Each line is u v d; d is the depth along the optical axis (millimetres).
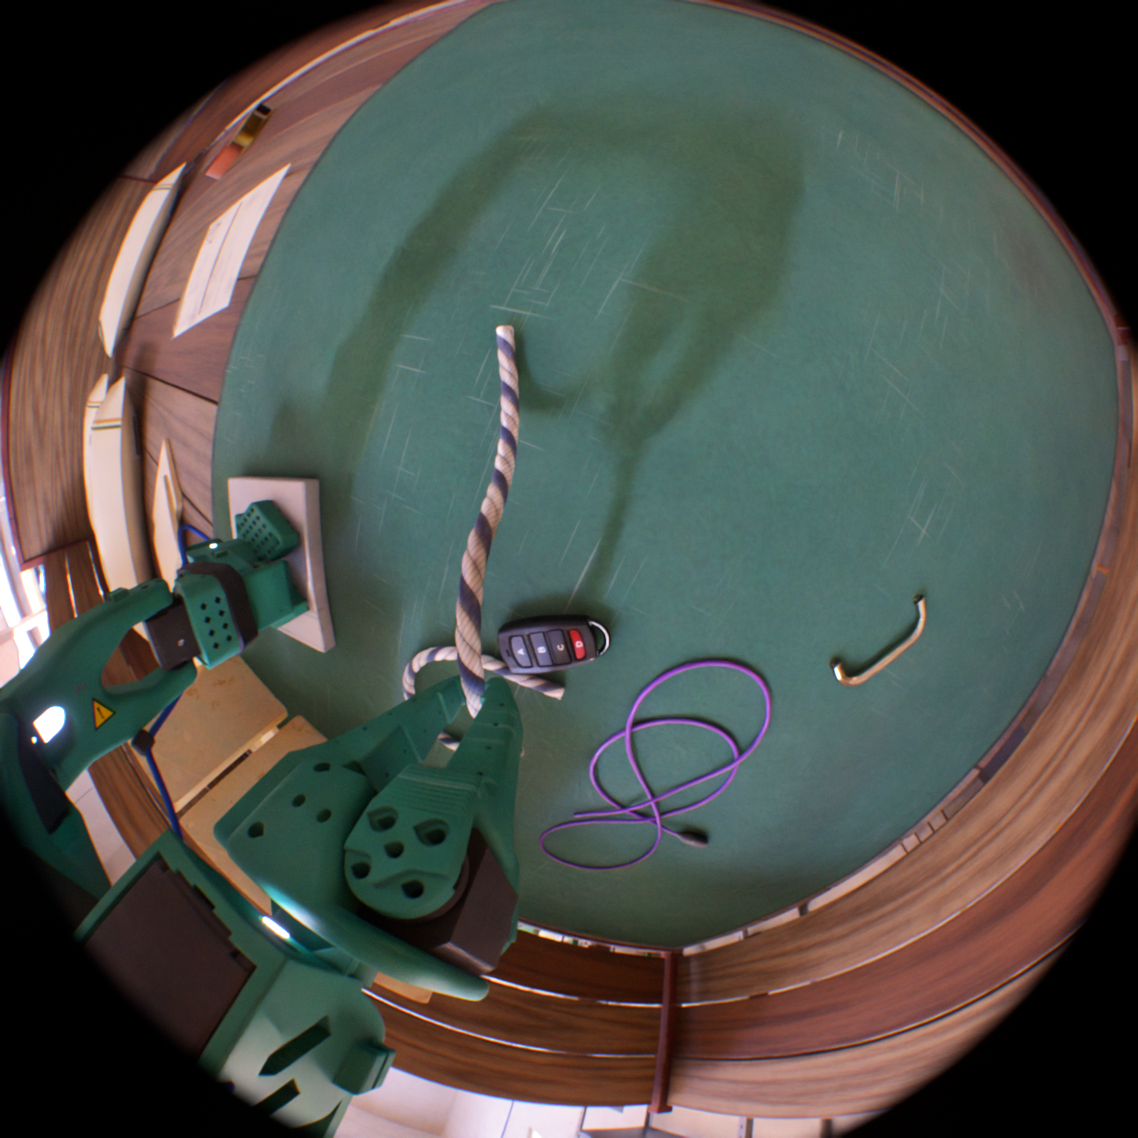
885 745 178
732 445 142
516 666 192
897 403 110
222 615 117
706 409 138
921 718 164
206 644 106
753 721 190
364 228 118
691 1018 245
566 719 215
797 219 83
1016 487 91
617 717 206
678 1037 215
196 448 213
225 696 254
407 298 138
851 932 186
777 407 130
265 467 197
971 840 123
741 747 199
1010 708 135
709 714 194
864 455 126
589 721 212
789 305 108
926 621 143
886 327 95
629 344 134
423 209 112
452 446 167
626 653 189
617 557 171
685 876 277
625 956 416
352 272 133
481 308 137
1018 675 125
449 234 120
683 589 171
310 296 141
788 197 77
